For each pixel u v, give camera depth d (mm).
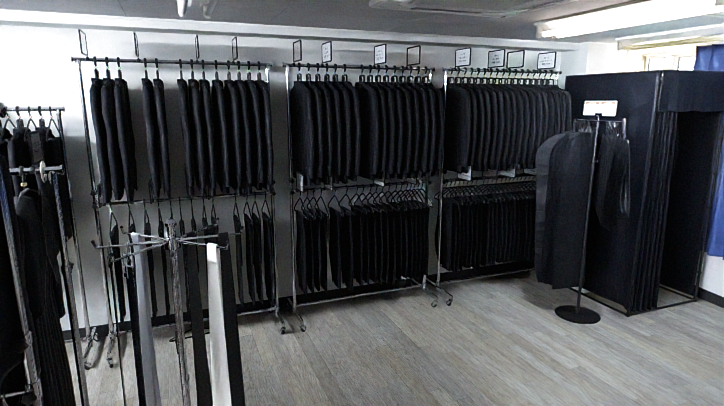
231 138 3465
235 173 3392
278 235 4143
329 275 4405
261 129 3335
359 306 4321
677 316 4121
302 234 3848
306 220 3770
